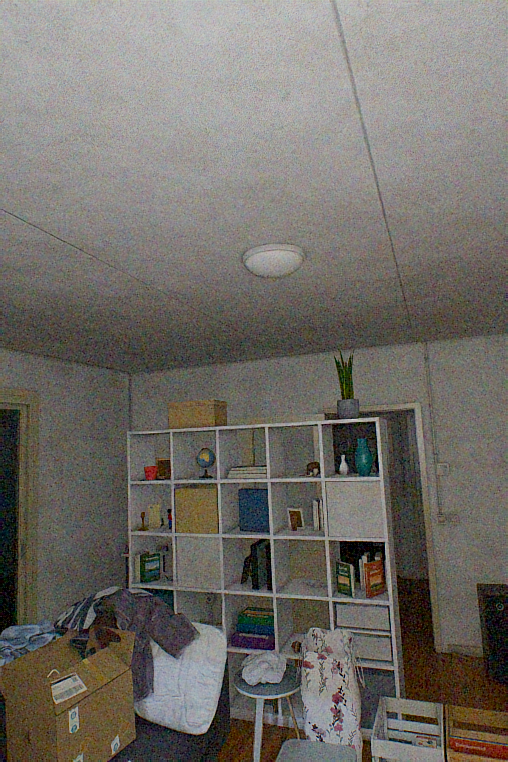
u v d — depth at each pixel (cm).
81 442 459.7
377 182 159.6
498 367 414.1
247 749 291.1
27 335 348.6
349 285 266.7
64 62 104.5
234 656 341.0
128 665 236.6
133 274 234.7
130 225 182.7
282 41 101.5
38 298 265.2
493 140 139.4
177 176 150.7
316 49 104.0
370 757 278.9
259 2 92.3
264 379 486.6
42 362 422.1
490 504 406.0
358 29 99.4
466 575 407.0
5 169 143.0
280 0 92.0
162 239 196.3
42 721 202.1
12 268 220.2
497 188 167.2
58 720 199.1
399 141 137.9
